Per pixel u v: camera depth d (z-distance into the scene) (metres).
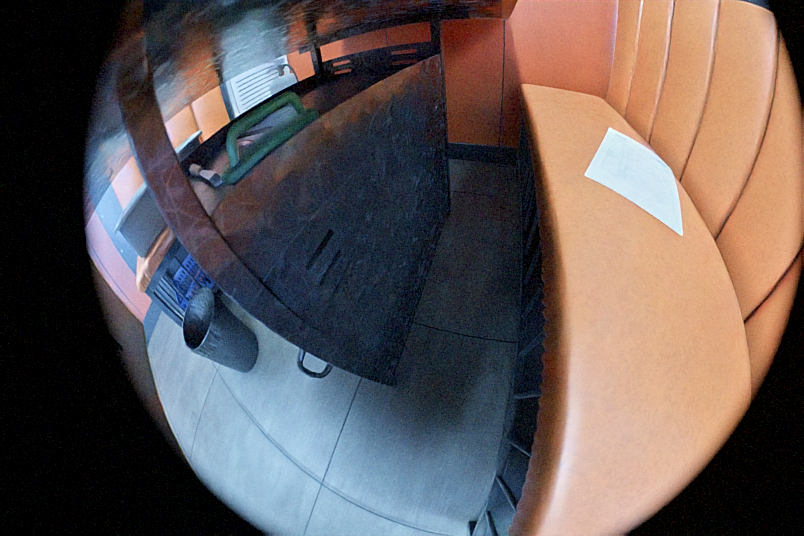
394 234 0.387
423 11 0.428
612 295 0.163
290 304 0.153
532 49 0.799
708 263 0.131
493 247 0.772
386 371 0.367
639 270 0.172
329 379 0.413
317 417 0.312
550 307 0.192
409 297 0.493
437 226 0.707
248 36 0.137
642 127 0.474
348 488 0.157
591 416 0.085
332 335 0.212
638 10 0.368
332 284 0.219
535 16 0.708
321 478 0.157
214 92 0.563
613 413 0.077
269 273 0.132
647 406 0.062
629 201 0.255
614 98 0.648
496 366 0.458
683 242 0.176
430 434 0.322
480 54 0.879
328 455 0.227
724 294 0.082
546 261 0.240
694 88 0.215
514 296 0.616
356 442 0.281
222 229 0.090
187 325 0.213
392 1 0.251
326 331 0.201
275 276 0.139
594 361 0.123
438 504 0.153
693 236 0.176
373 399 0.389
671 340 0.096
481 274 0.691
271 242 0.137
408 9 0.363
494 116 1.039
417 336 0.540
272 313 0.126
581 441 0.071
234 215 0.101
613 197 0.267
